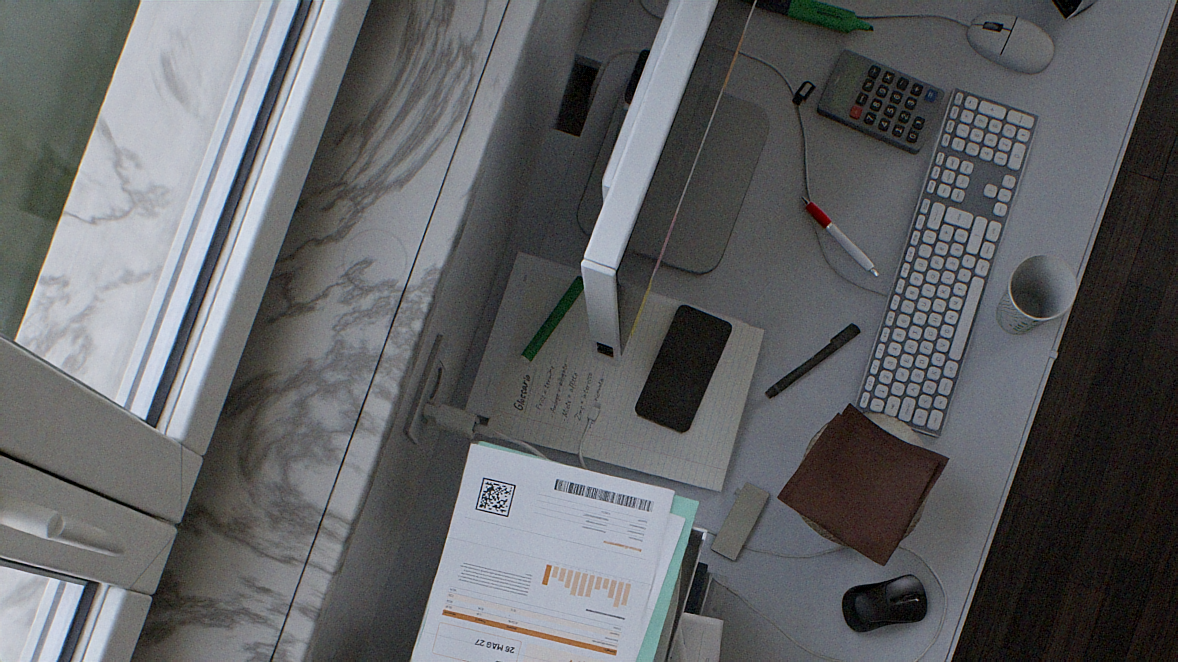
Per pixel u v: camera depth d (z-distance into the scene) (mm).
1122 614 2473
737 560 1721
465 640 1390
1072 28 1745
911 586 1695
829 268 1735
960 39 1746
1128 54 1743
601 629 1389
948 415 1726
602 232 1323
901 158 1740
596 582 1392
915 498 1573
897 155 1741
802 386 1729
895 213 1738
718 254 1729
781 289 1735
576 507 1398
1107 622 2473
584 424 1710
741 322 1714
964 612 1716
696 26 1331
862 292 1734
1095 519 2481
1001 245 1735
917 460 1581
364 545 1546
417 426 1559
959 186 1726
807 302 1734
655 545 1394
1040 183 1737
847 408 1582
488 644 1389
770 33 1749
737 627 1718
